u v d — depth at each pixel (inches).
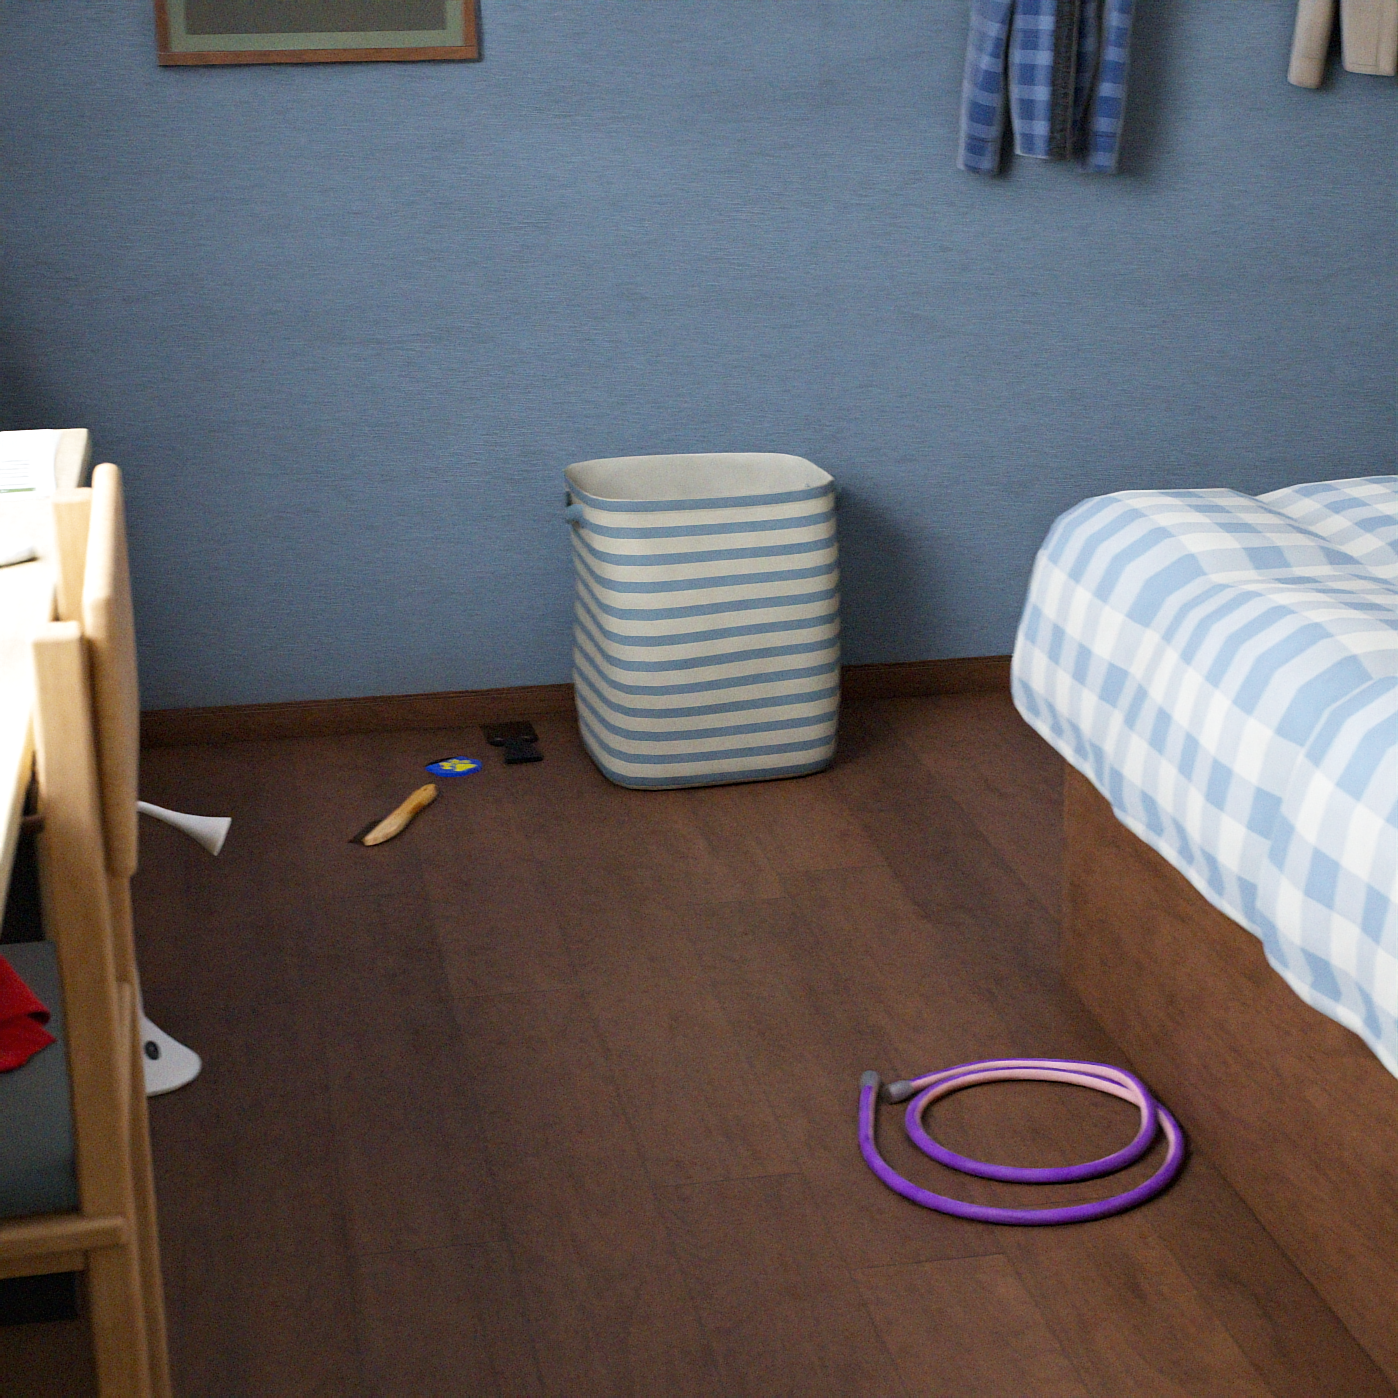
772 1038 111.52
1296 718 85.10
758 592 140.17
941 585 157.56
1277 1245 94.01
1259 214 154.39
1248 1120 95.98
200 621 149.64
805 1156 101.03
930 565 157.04
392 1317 89.90
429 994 116.43
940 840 134.70
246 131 142.08
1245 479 159.25
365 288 145.80
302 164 143.16
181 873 131.36
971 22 146.28
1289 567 98.78
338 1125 104.06
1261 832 85.95
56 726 58.98
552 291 147.82
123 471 146.28
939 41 147.76
